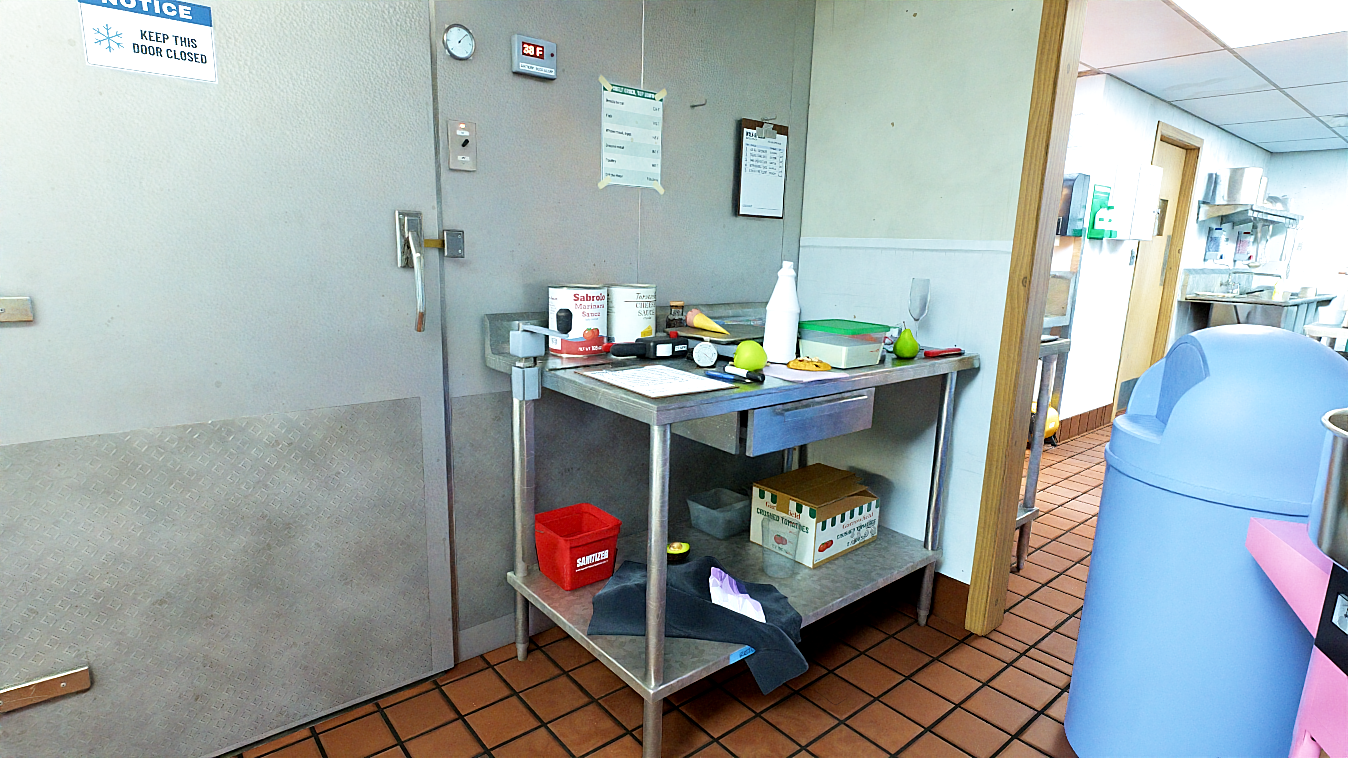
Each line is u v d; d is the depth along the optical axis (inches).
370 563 67.93
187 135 53.08
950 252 84.55
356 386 64.26
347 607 67.22
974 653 82.67
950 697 74.36
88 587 53.93
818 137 97.79
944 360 76.16
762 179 93.94
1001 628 88.35
